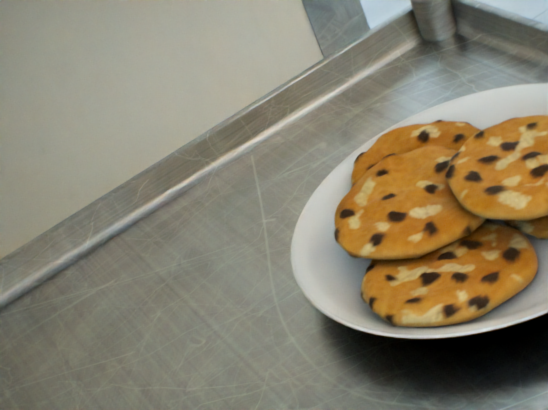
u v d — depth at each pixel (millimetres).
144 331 640
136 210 736
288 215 680
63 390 623
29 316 692
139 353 626
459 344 545
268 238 668
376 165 627
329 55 770
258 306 622
